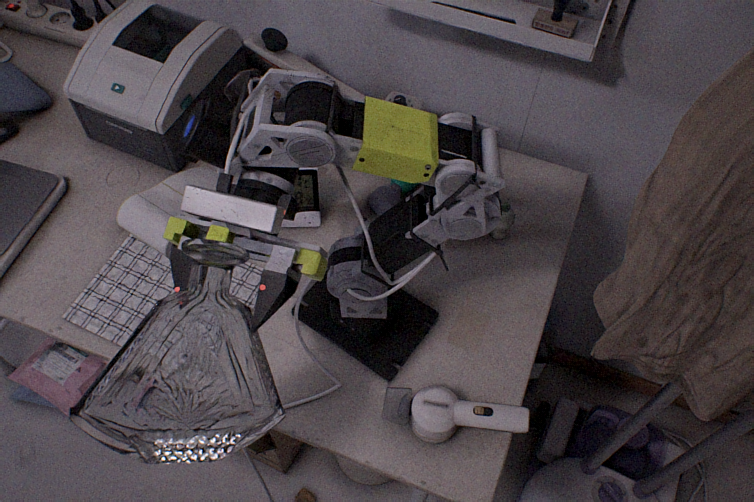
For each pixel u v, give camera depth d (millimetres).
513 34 863
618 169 1122
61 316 959
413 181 650
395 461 853
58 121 1171
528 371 926
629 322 752
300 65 1053
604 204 1203
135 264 1005
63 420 1619
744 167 530
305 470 1564
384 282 803
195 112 639
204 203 596
